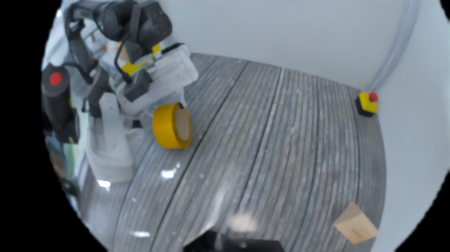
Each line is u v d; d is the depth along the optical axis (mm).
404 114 190
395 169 157
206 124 333
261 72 480
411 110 160
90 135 63
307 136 307
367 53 315
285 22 369
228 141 302
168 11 444
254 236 150
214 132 317
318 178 231
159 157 257
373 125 308
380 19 210
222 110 364
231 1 364
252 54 509
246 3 358
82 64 134
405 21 139
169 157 262
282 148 289
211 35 496
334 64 408
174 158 262
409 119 163
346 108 363
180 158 264
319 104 377
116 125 124
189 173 241
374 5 193
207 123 335
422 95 117
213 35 494
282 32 399
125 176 87
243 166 261
